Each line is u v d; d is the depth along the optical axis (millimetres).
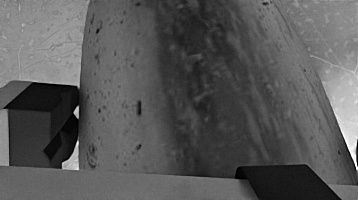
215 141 84
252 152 84
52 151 91
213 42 90
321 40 148
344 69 147
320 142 94
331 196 51
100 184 52
